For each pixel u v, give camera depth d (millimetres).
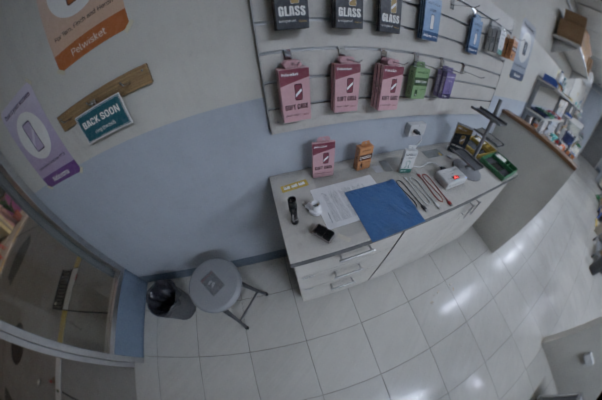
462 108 821
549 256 1008
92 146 496
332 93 619
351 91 602
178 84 493
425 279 1258
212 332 1115
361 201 739
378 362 912
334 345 1035
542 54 522
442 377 727
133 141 564
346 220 686
